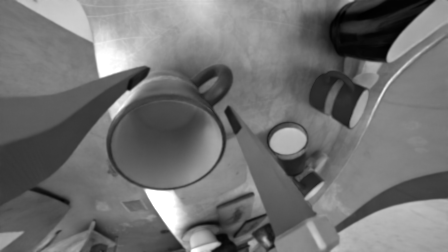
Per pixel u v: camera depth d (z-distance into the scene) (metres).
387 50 0.123
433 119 0.220
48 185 0.919
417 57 0.217
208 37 0.141
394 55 0.136
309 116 0.284
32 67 0.576
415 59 0.219
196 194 0.252
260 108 0.219
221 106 0.191
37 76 0.595
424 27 0.123
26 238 0.835
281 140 0.247
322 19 0.174
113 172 1.144
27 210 0.836
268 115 0.234
